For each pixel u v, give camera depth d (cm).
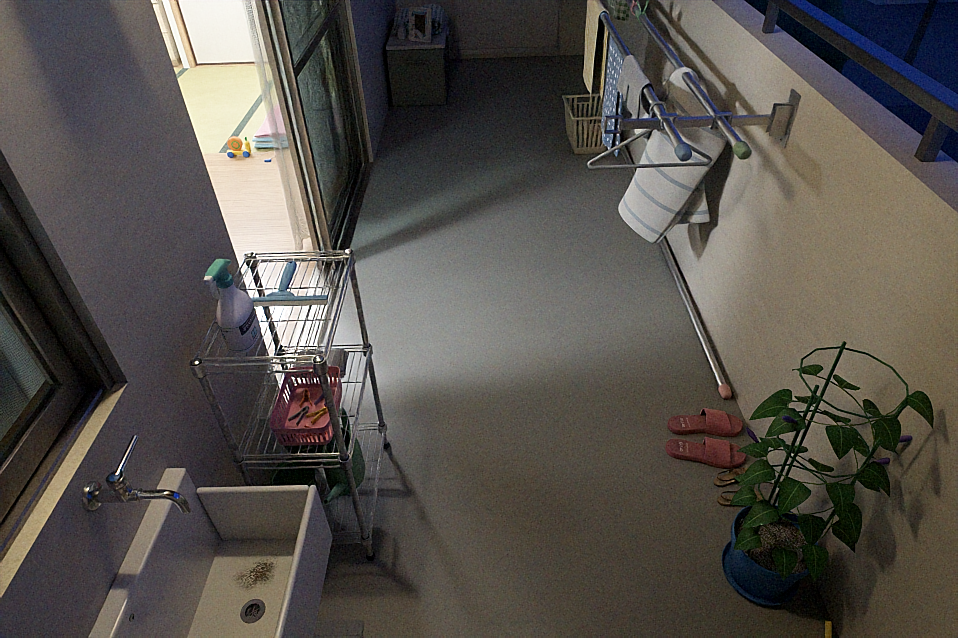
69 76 106.0
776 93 193.7
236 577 141.8
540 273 296.7
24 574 92.9
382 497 204.3
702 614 172.1
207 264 156.4
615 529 192.7
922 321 131.2
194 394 147.7
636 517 195.7
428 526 195.6
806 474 181.3
